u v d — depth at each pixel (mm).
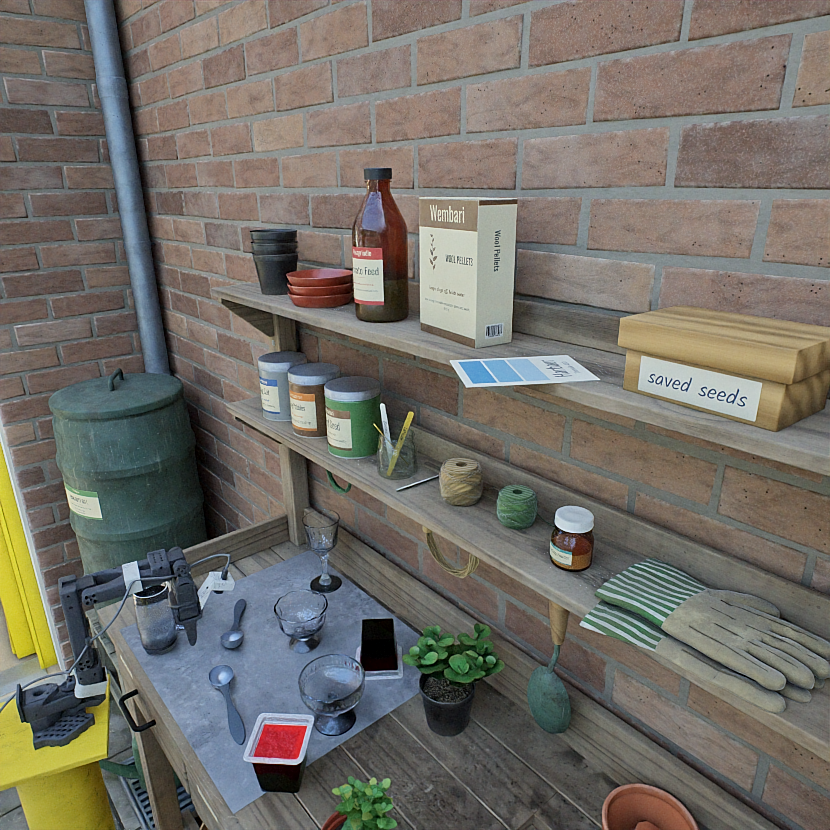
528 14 819
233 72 1416
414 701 1123
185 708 1113
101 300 2044
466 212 789
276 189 1399
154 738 1478
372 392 1115
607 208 797
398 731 1062
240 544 1539
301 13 1179
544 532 896
